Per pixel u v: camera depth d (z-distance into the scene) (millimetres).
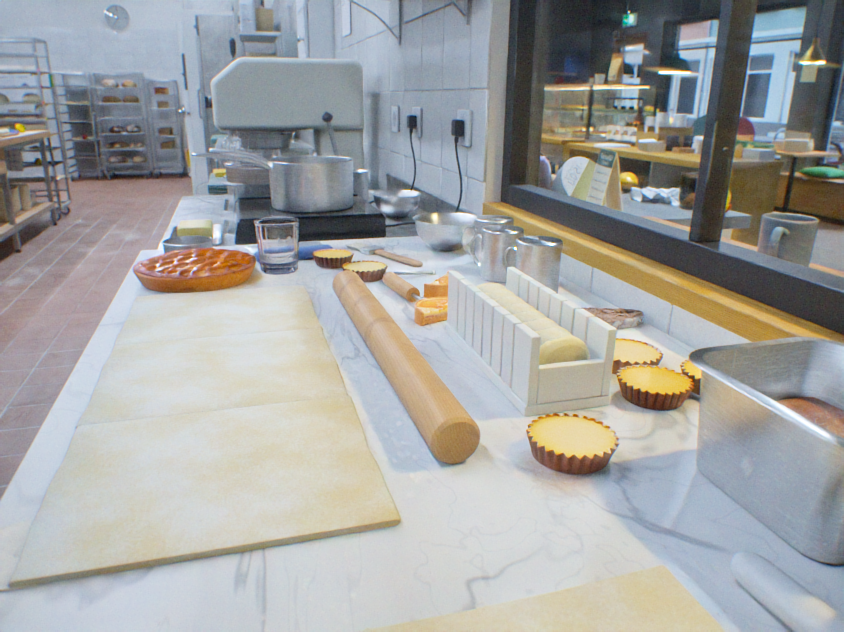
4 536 438
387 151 2322
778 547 440
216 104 2200
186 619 374
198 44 6235
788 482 433
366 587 402
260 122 2257
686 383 652
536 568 420
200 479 502
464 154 1552
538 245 962
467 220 1347
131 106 9880
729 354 527
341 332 841
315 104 2289
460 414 531
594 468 525
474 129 1474
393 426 602
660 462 545
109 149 9421
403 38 1991
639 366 694
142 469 514
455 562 425
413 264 1170
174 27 9700
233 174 2340
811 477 413
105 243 5435
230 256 1083
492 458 550
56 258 4916
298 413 609
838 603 390
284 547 437
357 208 1515
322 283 1062
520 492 502
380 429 596
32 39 5817
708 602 391
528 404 618
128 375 687
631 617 373
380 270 1073
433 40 1708
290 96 2257
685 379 661
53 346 3181
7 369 2903
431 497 495
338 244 1346
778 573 388
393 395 665
